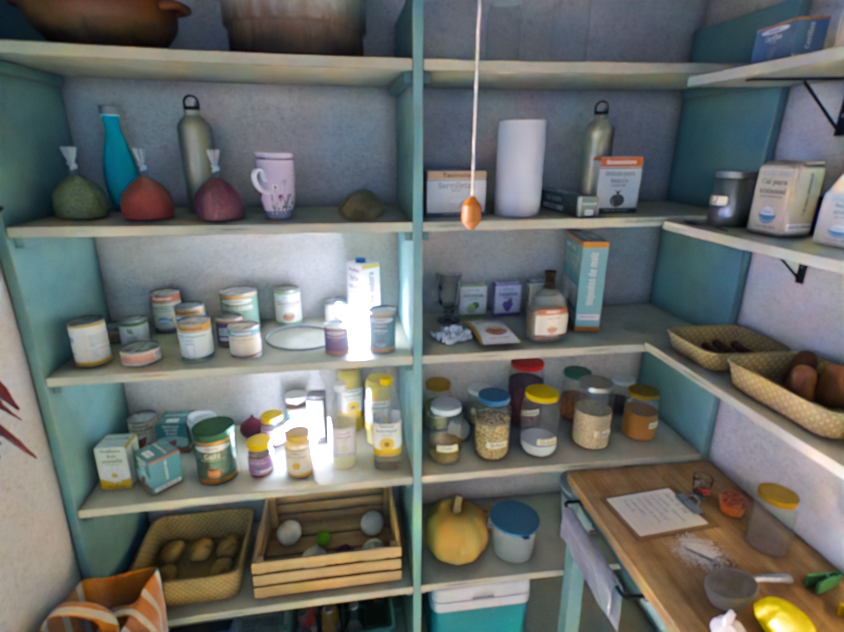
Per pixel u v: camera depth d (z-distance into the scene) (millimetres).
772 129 1235
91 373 1194
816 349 1171
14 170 1103
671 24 1471
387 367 1676
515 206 1258
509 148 1226
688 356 1248
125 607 1198
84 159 1360
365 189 1385
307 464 1392
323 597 1488
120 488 1362
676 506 1324
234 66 1058
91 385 1370
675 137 1576
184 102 1244
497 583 1638
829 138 1124
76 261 1323
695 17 1476
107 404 1453
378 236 1535
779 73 971
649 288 1726
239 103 1370
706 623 1015
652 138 1566
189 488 1360
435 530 1561
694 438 1548
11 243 1079
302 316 1579
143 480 1349
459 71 1098
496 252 1606
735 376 1097
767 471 1323
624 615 1867
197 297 1514
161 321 1425
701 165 1468
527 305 1605
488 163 1516
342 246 1529
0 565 1055
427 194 1242
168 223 1136
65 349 1256
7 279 1090
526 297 1606
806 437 929
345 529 1726
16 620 1101
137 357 1220
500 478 1883
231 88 1357
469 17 1387
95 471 1376
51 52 982
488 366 1730
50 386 1178
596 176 1313
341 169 1460
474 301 1568
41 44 976
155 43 1111
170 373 1208
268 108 1384
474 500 1884
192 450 1525
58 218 1188
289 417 1592
